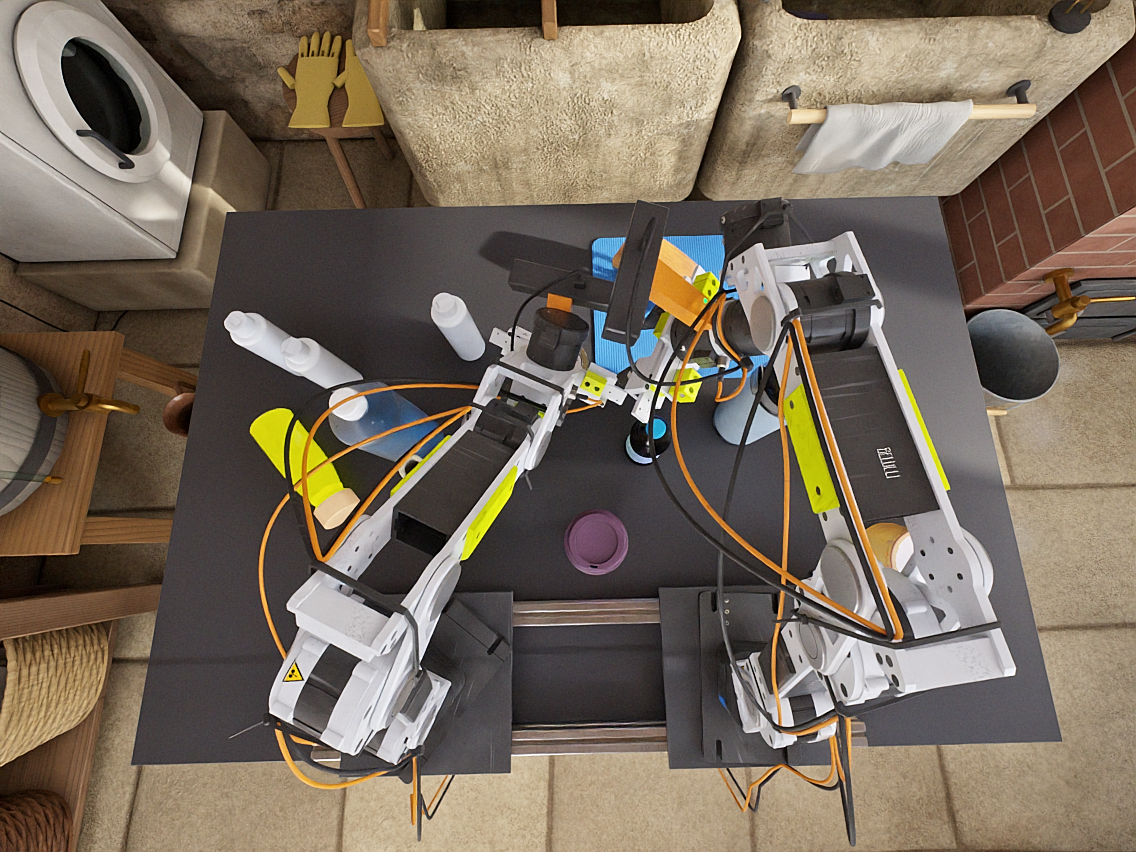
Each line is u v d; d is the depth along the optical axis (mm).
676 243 868
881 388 328
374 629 292
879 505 302
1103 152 971
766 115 986
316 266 863
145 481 1484
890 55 867
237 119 1717
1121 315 1419
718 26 849
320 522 715
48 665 1124
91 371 1102
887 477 308
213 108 1689
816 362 335
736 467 352
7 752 1048
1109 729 1313
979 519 754
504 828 1264
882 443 315
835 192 1221
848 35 848
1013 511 1453
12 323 1395
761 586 698
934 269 858
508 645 671
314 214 889
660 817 1269
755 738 643
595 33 846
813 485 329
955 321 834
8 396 953
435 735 645
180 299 1548
